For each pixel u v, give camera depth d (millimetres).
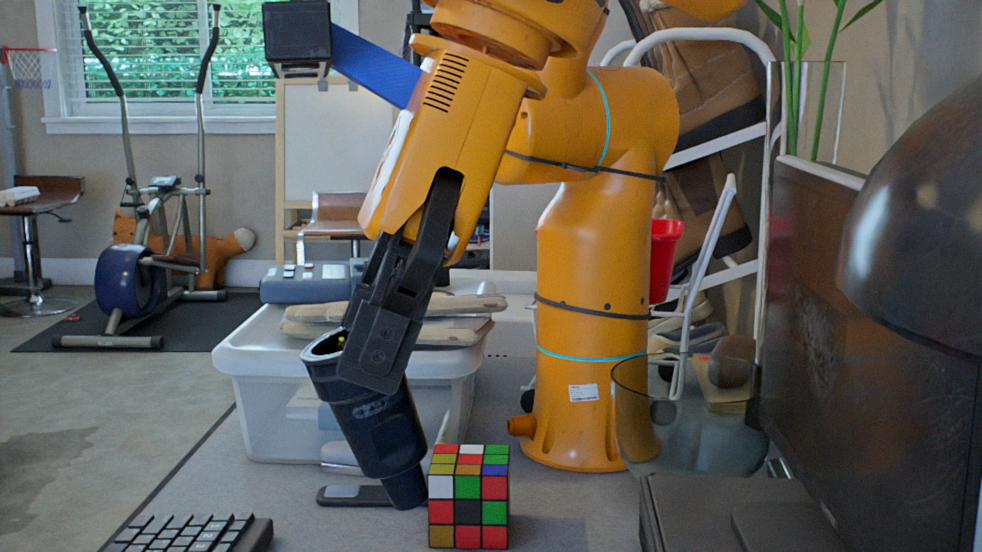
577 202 1034
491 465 888
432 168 458
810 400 747
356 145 4802
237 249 5066
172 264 4483
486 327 1060
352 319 538
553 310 1049
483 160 464
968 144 256
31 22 5064
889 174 287
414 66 489
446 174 466
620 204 1016
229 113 5194
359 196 4189
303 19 428
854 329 651
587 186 1033
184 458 2969
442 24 489
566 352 1047
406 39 4345
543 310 1064
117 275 4160
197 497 990
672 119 1025
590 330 1033
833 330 694
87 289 5245
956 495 499
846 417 666
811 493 744
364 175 4807
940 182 257
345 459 959
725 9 617
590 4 478
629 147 1007
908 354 562
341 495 973
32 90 5140
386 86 487
